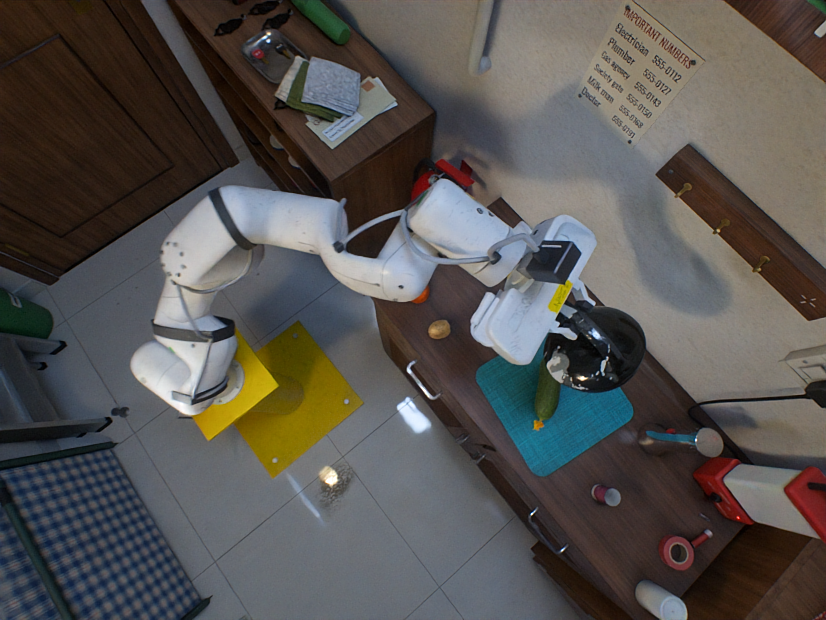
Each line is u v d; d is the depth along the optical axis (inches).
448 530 62.75
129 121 58.99
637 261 31.60
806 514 25.52
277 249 74.06
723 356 30.45
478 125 37.09
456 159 44.05
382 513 63.17
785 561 30.91
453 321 38.01
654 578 32.82
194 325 25.35
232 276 27.21
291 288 72.22
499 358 37.12
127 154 62.78
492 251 17.52
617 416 36.01
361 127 39.55
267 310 71.10
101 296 71.09
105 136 58.37
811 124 17.48
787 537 32.54
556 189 34.00
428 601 60.19
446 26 32.21
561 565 52.47
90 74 51.01
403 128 39.63
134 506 59.67
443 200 18.42
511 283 21.33
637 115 23.87
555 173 32.87
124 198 68.24
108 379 67.46
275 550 61.50
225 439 65.46
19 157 52.94
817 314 21.31
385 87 40.84
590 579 39.55
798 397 24.89
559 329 21.15
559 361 22.85
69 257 70.37
